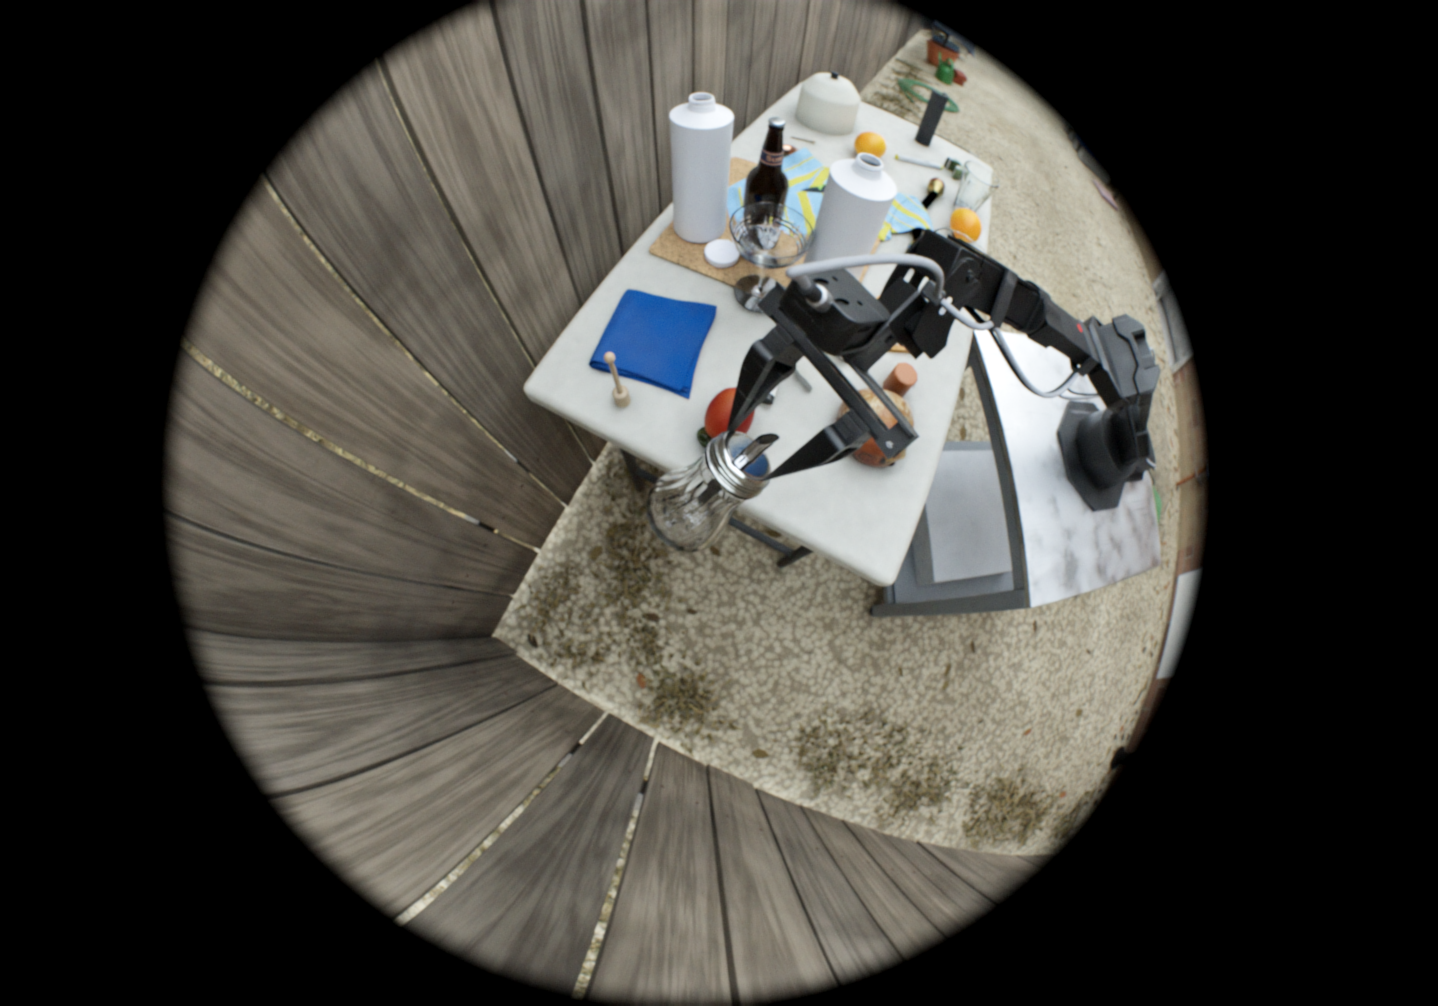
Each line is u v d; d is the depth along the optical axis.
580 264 0.737
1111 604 1.176
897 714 1.130
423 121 0.299
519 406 0.795
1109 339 0.327
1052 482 0.588
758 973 0.263
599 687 1.169
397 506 0.595
